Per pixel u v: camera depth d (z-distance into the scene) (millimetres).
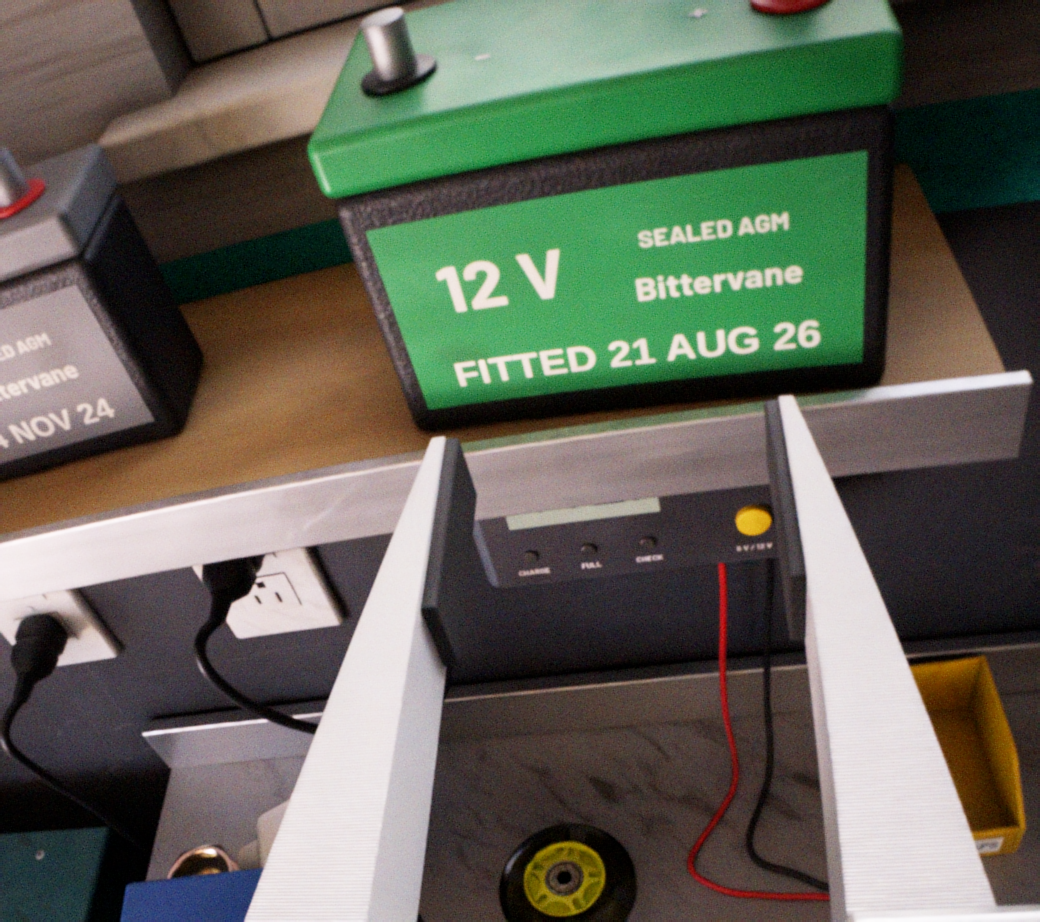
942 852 90
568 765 653
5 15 339
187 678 683
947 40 315
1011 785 520
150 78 357
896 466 291
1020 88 324
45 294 329
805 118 230
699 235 260
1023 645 550
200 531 347
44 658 617
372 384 363
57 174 321
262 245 416
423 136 248
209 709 711
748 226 255
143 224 411
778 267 263
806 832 581
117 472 381
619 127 238
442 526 135
